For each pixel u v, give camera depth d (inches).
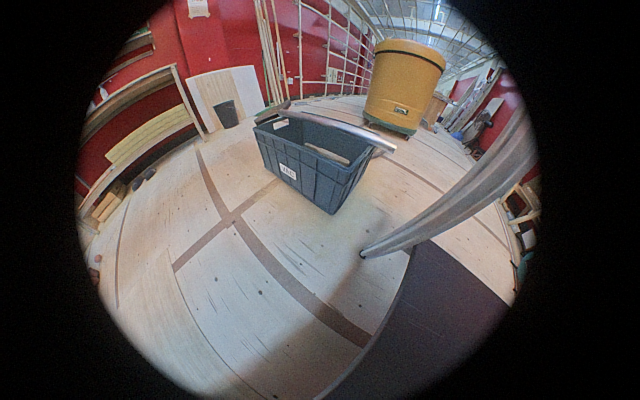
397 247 7.23
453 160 32.41
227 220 16.12
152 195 18.81
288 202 18.60
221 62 30.39
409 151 31.71
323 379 3.86
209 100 35.98
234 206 17.88
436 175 24.15
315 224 16.20
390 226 15.55
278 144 14.67
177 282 8.86
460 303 2.44
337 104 74.20
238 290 10.14
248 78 43.73
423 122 77.75
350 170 9.78
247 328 7.42
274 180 21.74
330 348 6.39
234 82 39.74
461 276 3.50
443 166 27.84
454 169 27.49
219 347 5.15
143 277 7.02
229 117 40.33
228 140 35.22
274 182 21.41
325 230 15.61
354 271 11.97
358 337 6.92
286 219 16.67
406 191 20.12
